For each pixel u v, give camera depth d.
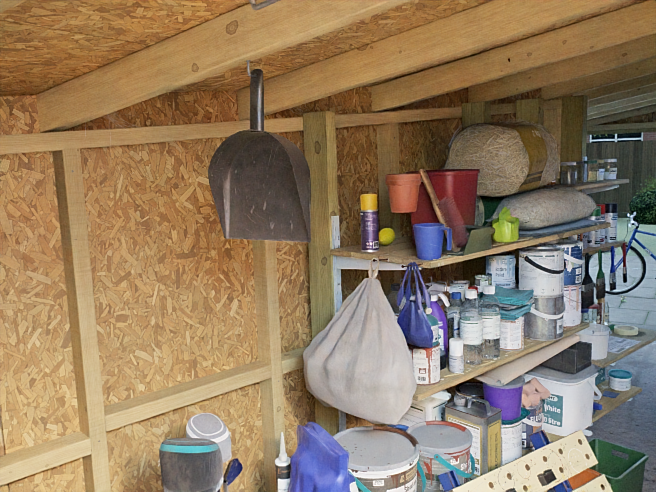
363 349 1.864
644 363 5.389
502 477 1.893
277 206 1.472
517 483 1.909
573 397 2.484
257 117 1.422
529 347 2.289
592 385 2.538
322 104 2.385
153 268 1.985
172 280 2.032
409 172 2.158
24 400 1.764
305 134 2.229
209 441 1.500
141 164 1.930
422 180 2.087
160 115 1.957
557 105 3.361
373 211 2.080
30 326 1.757
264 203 1.490
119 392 1.946
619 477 3.178
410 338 1.868
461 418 2.213
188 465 1.456
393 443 2.003
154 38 1.448
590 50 2.140
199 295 2.103
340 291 2.244
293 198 1.449
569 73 2.739
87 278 1.773
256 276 2.230
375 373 1.805
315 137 2.193
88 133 1.741
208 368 2.151
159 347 2.022
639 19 2.049
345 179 2.496
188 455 1.452
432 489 2.065
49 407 1.811
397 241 2.314
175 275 2.038
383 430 2.097
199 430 1.727
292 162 1.365
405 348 1.837
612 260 3.201
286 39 1.303
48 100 1.694
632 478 3.303
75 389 1.855
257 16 1.329
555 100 3.343
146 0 1.220
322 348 1.981
